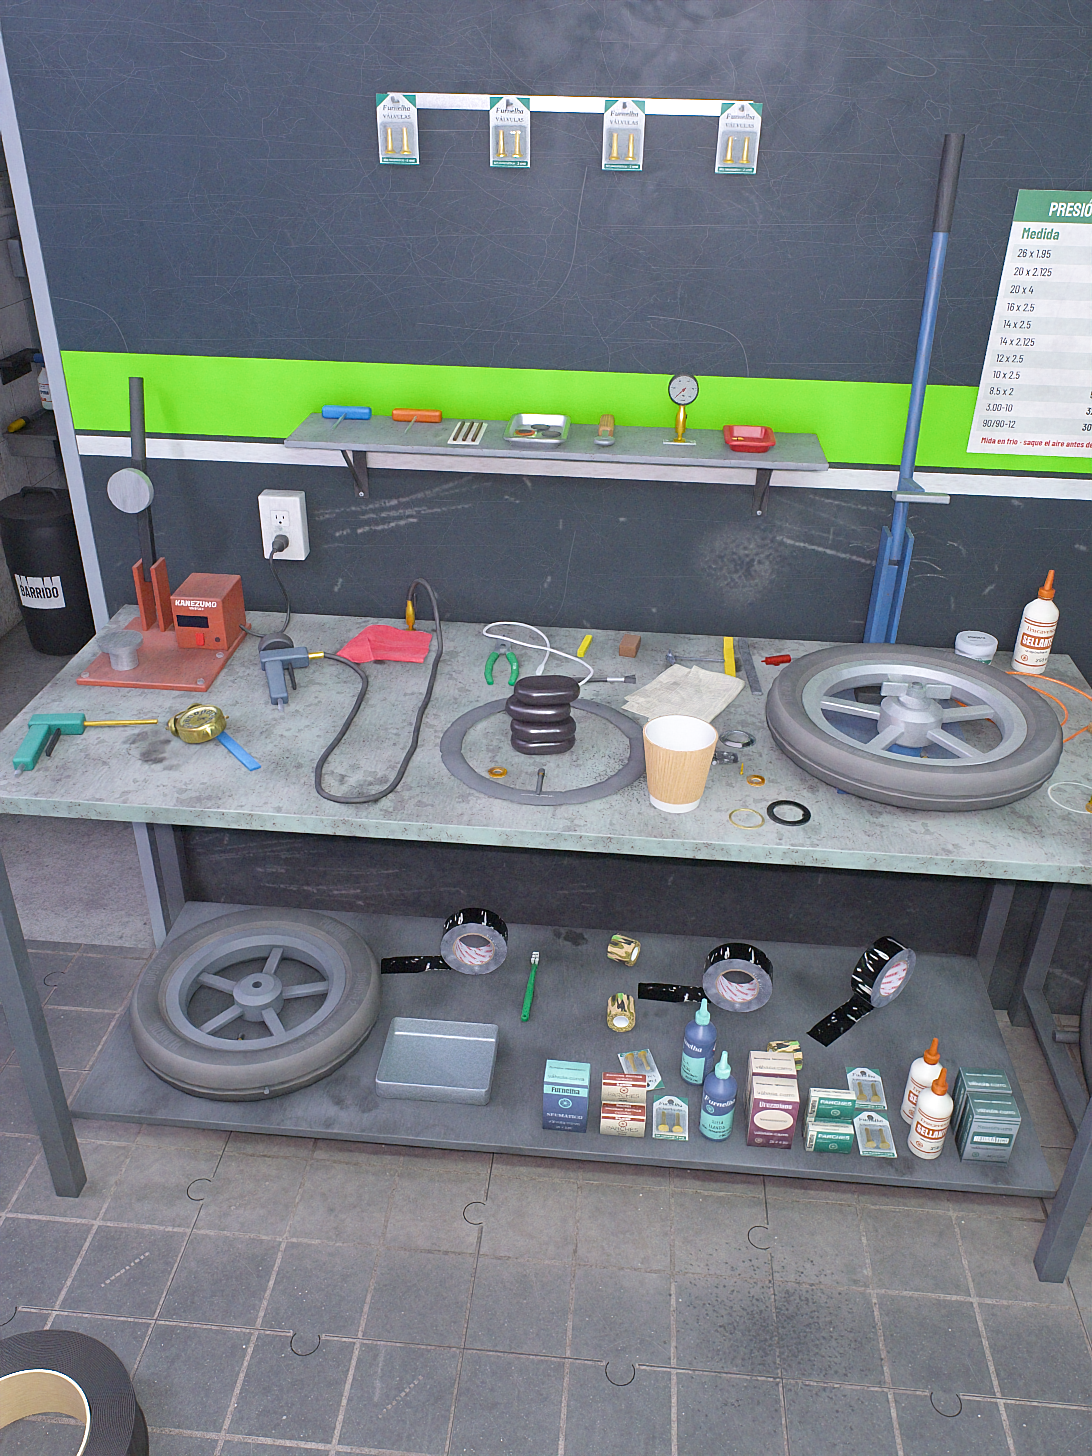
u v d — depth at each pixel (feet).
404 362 6.420
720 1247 6.625
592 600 7.026
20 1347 5.695
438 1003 7.441
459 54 5.666
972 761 5.249
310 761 5.725
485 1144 6.495
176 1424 5.718
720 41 5.548
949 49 5.486
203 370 6.534
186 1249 6.549
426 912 8.327
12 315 12.997
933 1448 5.688
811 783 5.638
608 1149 6.476
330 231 6.116
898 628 6.949
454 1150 7.173
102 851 9.754
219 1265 6.467
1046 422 6.279
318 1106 6.700
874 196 5.819
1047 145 5.647
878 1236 6.706
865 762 5.171
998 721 5.710
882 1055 7.126
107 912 9.072
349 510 6.872
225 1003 7.405
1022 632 6.619
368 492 6.807
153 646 6.695
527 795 5.451
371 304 6.282
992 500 6.522
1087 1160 5.981
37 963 8.555
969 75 5.531
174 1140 7.198
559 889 8.125
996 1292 6.415
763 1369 6.014
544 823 5.303
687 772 5.248
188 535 7.038
